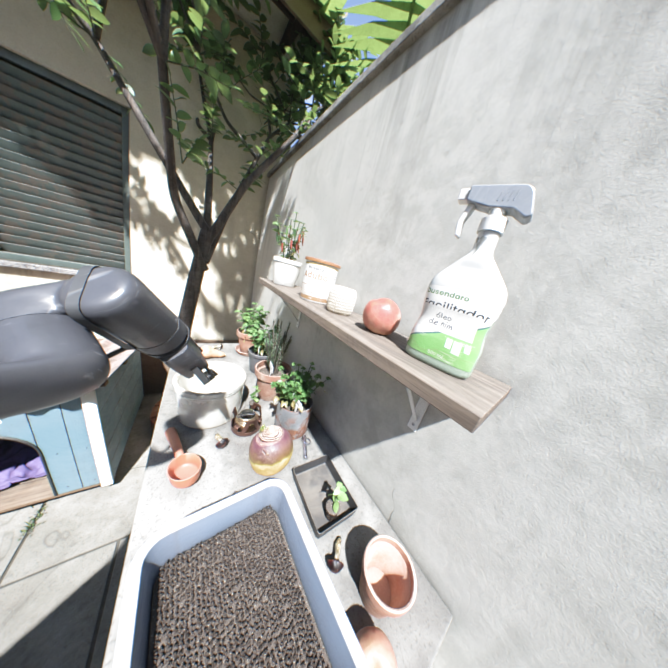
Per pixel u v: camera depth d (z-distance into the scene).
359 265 0.598
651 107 0.192
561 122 0.251
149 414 1.410
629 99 0.204
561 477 0.246
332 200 0.736
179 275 1.430
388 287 0.504
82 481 0.849
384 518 0.475
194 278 1.056
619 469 0.208
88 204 1.064
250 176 0.956
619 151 0.212
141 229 1.212
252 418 0.607
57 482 0.791
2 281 0.950
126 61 0.917
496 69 0.313
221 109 1.012
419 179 0.436
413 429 0.428
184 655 0.209
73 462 0.803
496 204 0.229
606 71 0.217
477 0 0.334
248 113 1.292
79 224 1.069
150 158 1.112
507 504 0.290
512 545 0.282
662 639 0.175
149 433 1.275
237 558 0.300
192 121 1.152
